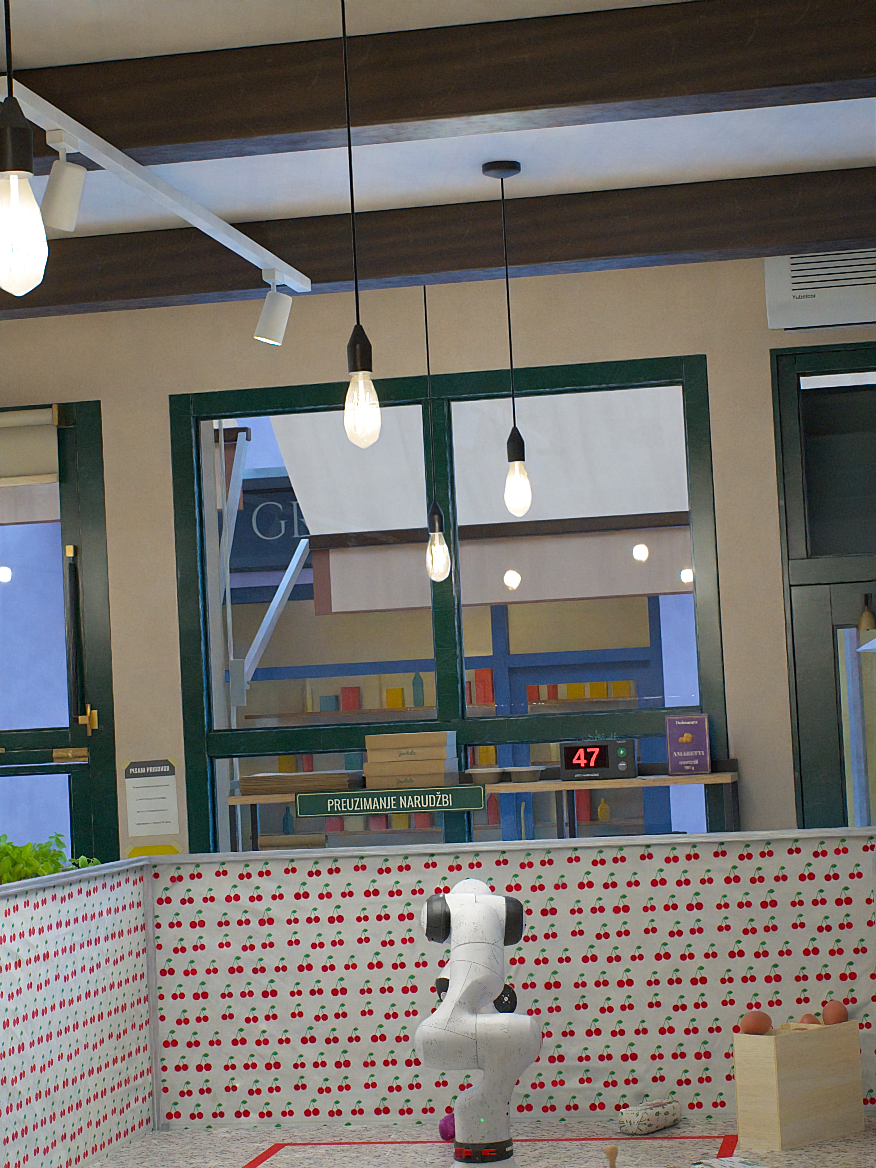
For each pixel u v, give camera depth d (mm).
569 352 6910
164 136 4660
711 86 4470
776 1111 5513
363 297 7028
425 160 5659
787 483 6800
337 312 7040
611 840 6051
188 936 6251
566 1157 5560
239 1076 6210
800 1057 5575
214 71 4647
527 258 6098
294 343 7060
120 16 4408
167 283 6269
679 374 6849
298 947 6197
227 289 6240
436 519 6387
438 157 5635
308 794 6728
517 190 6030
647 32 4496
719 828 6772
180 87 4658
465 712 6958
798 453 6798
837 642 6749
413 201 6098
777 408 6790
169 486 7110
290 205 6073
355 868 6180
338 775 6746
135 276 6286
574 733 6863
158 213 6090
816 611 6750
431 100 4566
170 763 7071
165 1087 6244
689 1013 6012
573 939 6072
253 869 6228
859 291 6565
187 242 6264
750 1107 5564
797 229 5977
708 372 6834
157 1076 6229
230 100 4639
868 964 5939
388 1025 6146
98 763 7113
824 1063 5635
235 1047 6215
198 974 6241
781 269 6606
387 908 6160
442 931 5211
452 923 5209
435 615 6953
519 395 6969
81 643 7157
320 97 4606
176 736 7073
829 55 4432
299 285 6036
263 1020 6205
